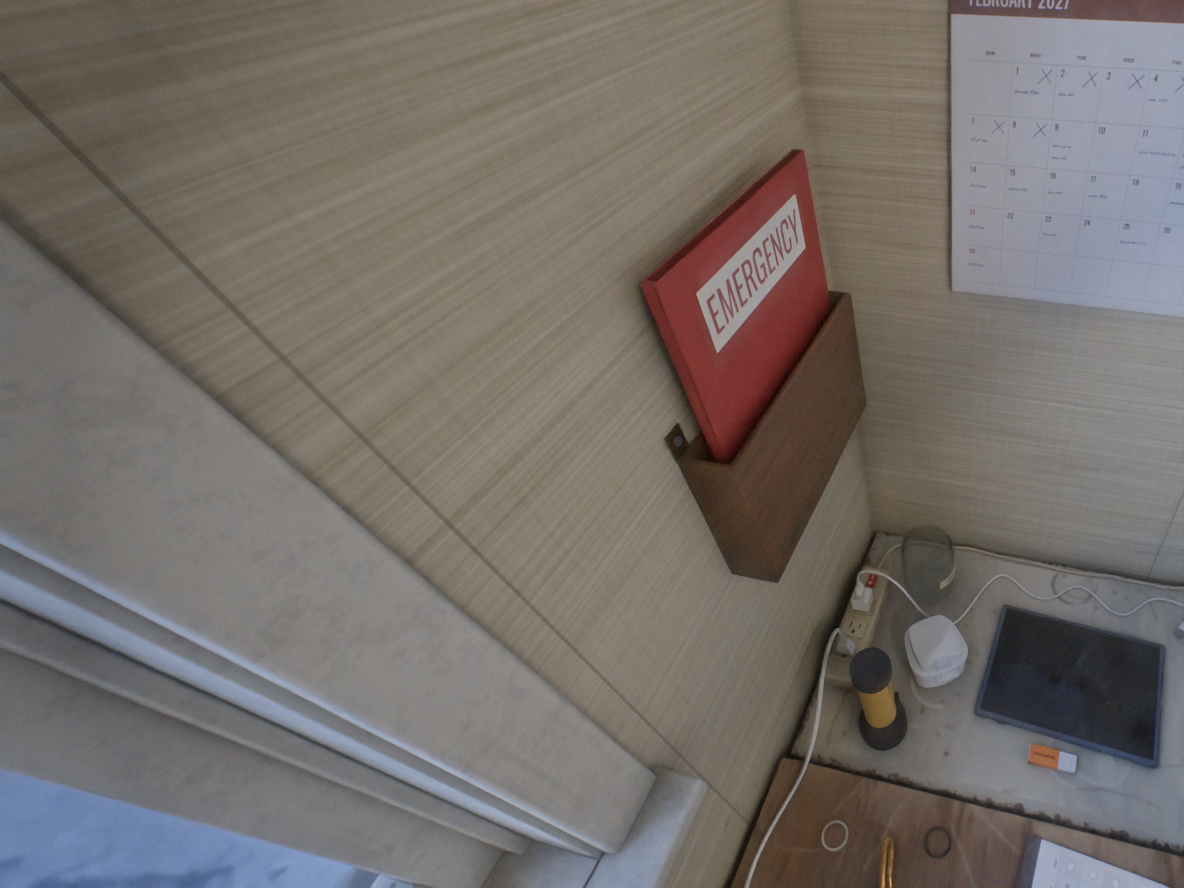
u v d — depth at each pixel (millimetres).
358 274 243
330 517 235
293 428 230
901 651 887
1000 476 896
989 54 511
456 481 297
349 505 253
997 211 604
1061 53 499
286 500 220
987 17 493
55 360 165
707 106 441
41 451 165
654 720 497
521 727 344
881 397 834
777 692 750
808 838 704
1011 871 681
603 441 391
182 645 209
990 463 880
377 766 325
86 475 173
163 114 186
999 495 927
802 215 544
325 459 242
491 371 307
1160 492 845
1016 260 637
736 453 495
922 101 554
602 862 451
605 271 370
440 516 292
